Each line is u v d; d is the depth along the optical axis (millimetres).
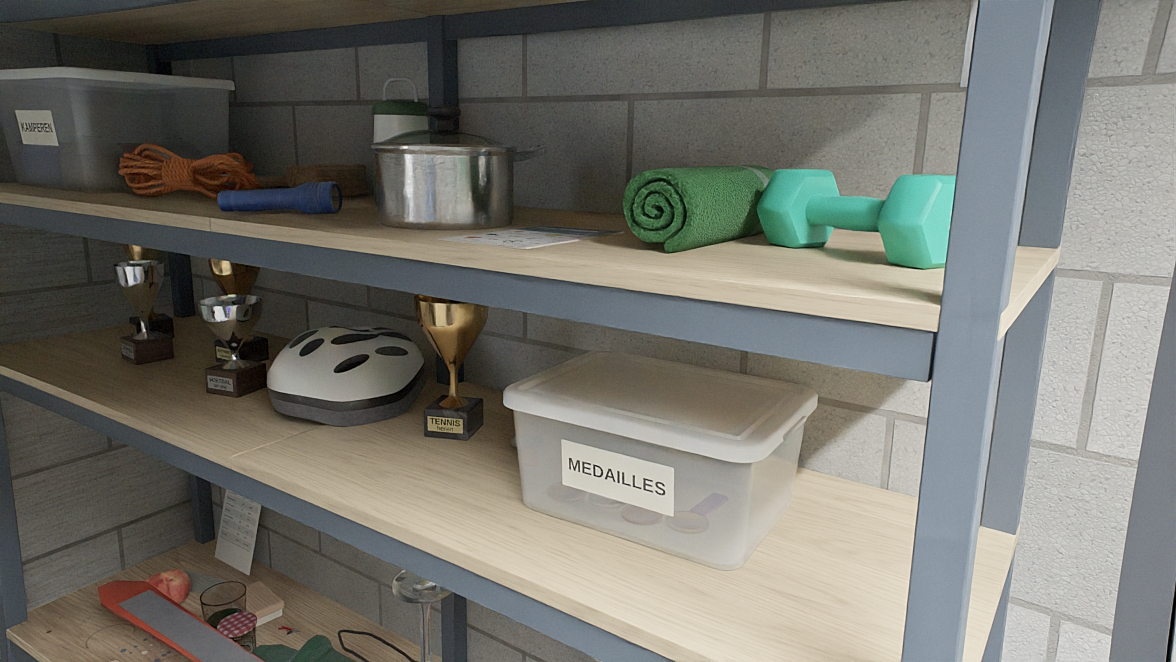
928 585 554
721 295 608
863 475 1027
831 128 974
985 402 512
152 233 1101
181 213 1052
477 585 835
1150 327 826
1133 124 805
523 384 926
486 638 1511
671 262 692
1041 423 898
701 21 1048
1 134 1609
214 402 1297
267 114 1626
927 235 653
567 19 1133
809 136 991
